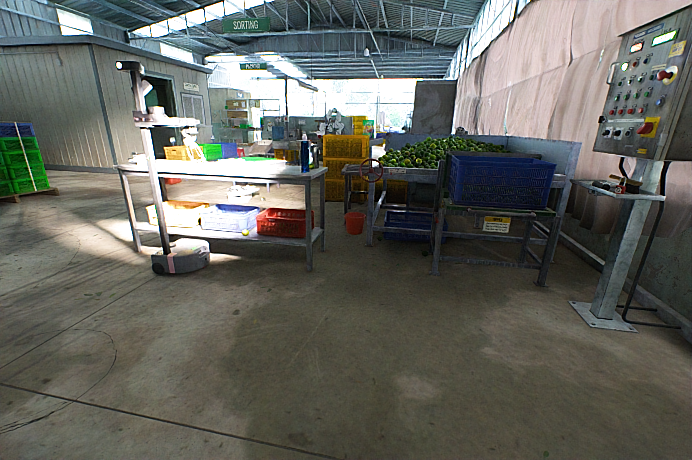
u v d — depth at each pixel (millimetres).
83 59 5821
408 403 1252
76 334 1615
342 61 15662
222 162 2327
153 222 2638
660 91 1350
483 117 6687
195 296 1989
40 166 4363
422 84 6776
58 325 1683
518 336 1668
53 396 1254
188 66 8049
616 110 1630
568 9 3222
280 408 1218
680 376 1417
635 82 1507
